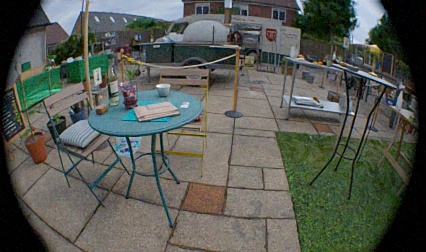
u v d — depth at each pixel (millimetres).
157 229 1057
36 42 4316
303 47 11106
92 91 2388
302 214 1155
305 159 1780
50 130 1688
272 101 3497
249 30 10041
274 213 1198
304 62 2309
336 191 1319
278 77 5899
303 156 1845
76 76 5034
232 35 4153
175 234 1036
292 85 2494
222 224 1129
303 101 2689
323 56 11032
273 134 2294
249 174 1611
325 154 1863
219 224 1129
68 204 1073
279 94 3982
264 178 1559
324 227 997
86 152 1011
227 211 1235
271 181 1520
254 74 6020
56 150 1702
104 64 6217
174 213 1199
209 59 4164
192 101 1063
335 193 1299
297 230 1036
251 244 973
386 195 1099
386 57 2912
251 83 4771
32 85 3016
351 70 936
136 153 1833
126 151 1843
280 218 1148
